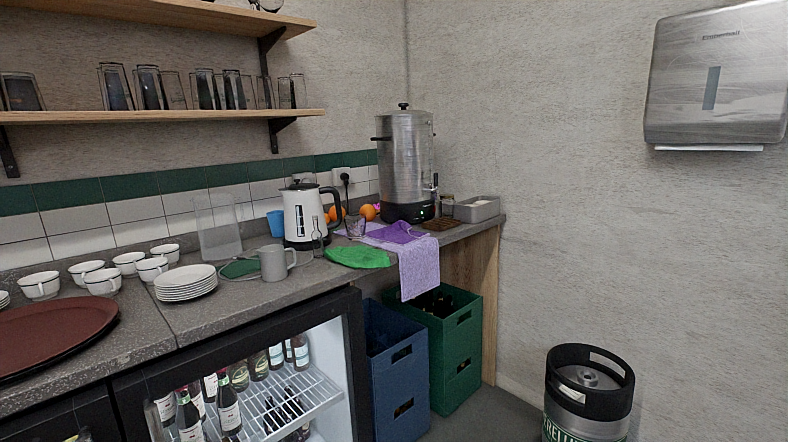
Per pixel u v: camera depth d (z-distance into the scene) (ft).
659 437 4.434
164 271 3.465
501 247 5.532
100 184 3.693
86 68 3.497
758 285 3.491
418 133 4.696
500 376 6.080
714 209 3.609
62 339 2.513
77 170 3.570
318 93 5.154
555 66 4.422
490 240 5.568
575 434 4.109
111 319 2.627
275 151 4.822
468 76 5.341
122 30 3.628
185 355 2.609
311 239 4.182
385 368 4.492
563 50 4.320
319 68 5.103
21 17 3.173
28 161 3.338
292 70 4.848
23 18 3.182
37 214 3.418
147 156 3.929
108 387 2.545
